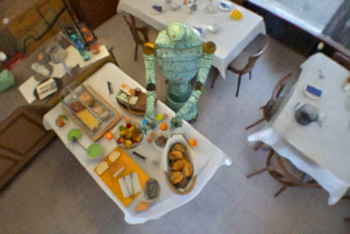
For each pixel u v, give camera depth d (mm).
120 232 2080
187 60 1540
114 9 3607
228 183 2254
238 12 2333
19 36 2749
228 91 2799
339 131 1680
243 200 2161
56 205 2229
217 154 1663
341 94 1849
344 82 1912
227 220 2080
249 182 2243
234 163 2351
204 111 2679
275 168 1688
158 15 2488
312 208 2057
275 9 2680
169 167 1605
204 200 2188
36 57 2096
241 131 2525
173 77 1724
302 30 2634
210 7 2412
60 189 2313
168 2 2588
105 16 3553
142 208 1453
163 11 2488
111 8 3540
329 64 2023
